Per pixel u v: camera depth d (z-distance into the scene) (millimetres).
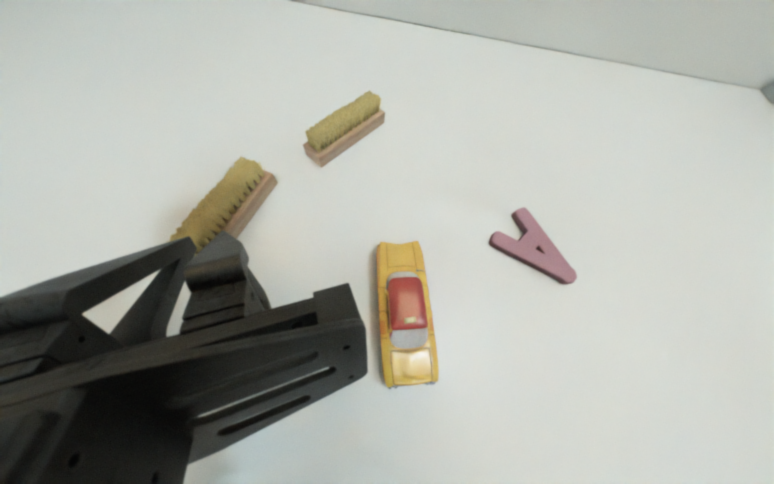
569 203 241
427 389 161
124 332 100
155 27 289
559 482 148
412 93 287
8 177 193
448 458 147
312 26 324
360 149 243
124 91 243
